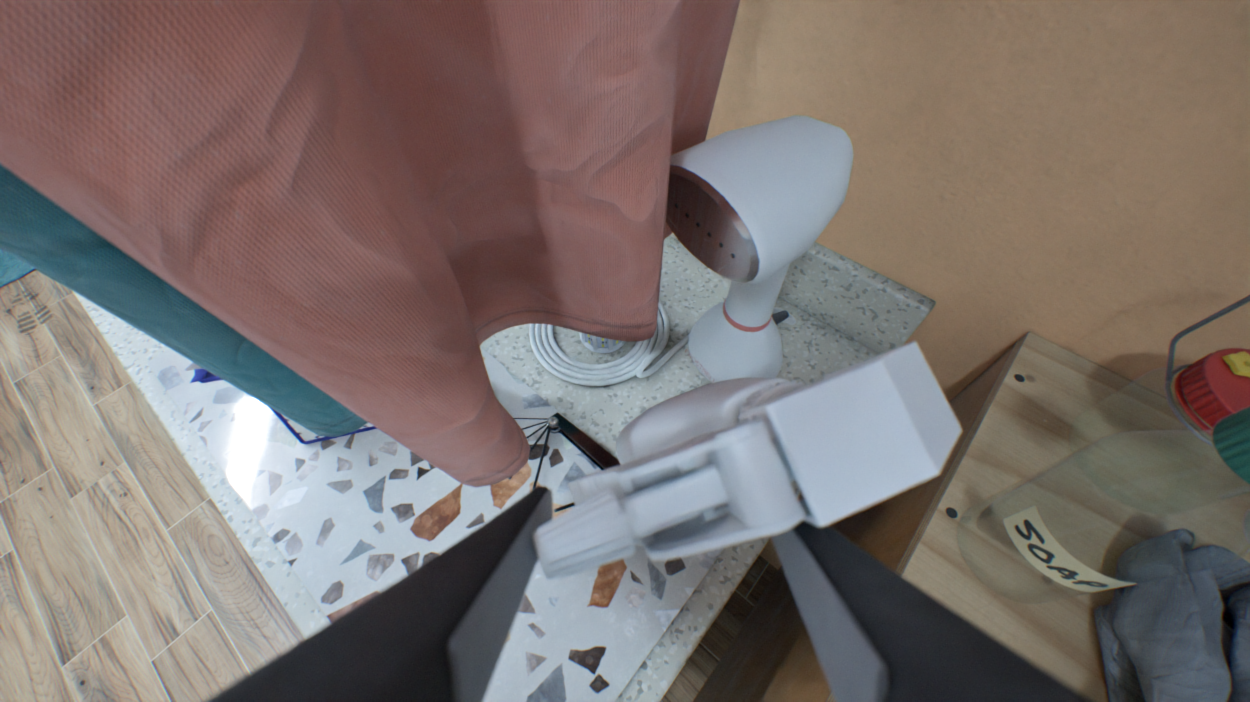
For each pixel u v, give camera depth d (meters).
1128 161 0.341
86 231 0.179
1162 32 0.295
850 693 0.076
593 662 0.411
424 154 0.232
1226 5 0.274
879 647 0.071
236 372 0.260
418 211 0.178
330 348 0.176
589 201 0.266
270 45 0.114
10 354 1.762
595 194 0.262
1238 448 0.204
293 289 0.153
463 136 0.239
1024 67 0.346
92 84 0.103
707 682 0.859
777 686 0.448
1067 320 0.432
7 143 0.108
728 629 1.215
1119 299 0.396
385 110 0.200
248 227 0.135
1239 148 0.304
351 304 0.166
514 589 0.102
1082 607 0.333
